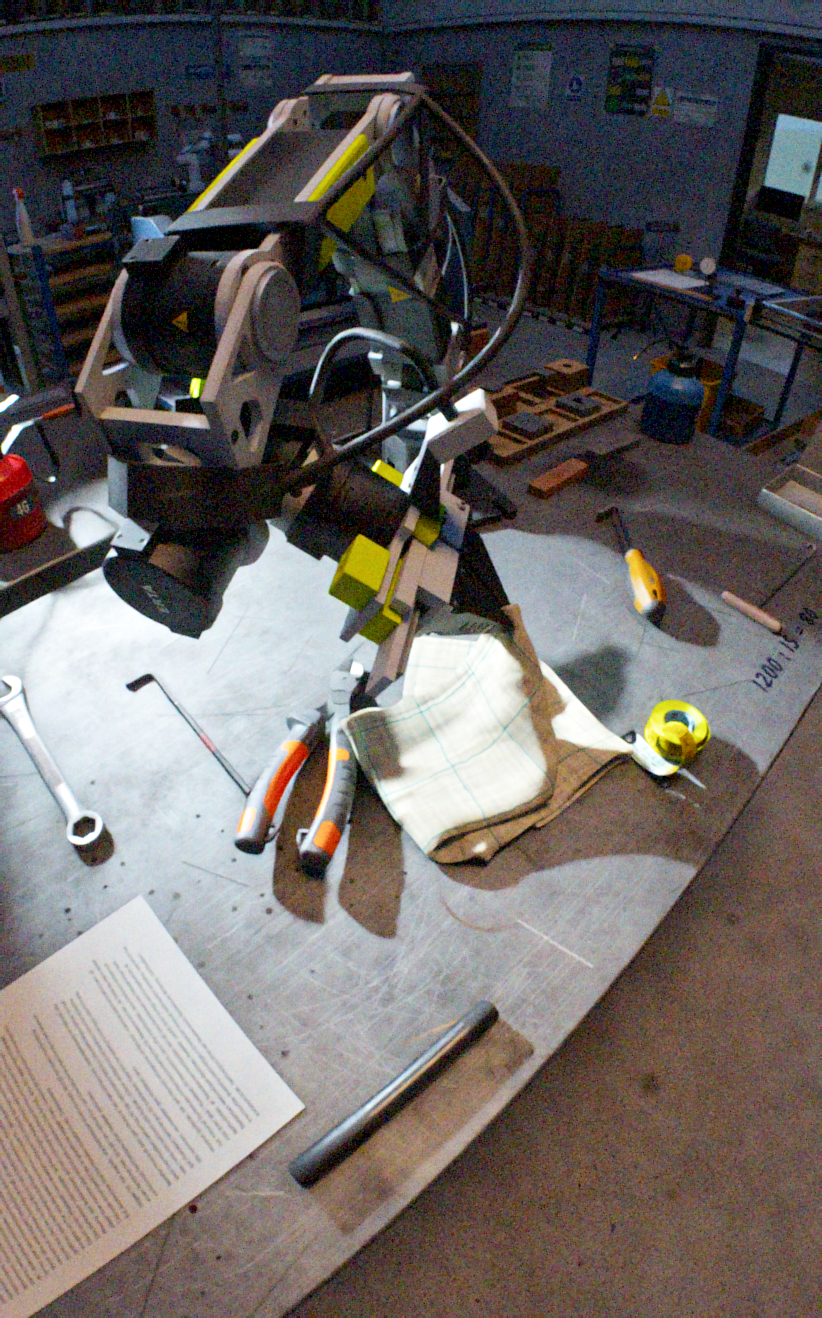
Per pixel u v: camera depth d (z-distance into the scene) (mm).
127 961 345
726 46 2778
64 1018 316
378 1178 272
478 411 309
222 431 253
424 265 454
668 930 1215
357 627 337
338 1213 258
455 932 373
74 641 541
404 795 431
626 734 483
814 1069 991
